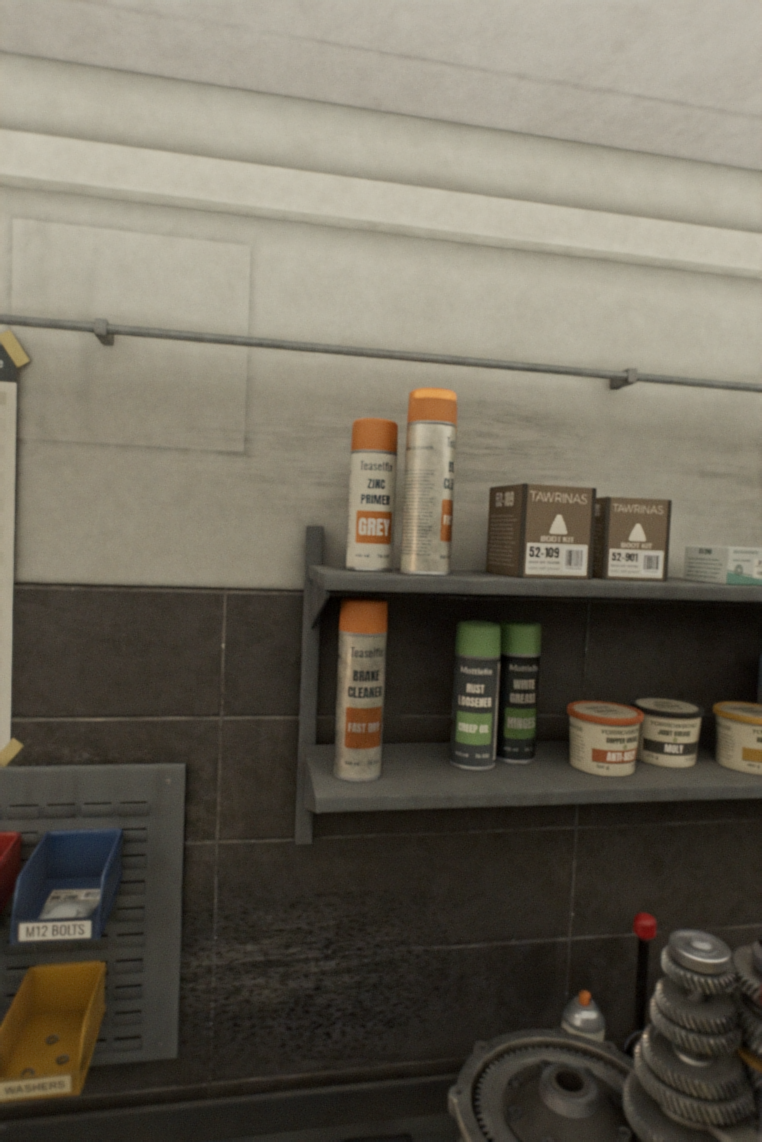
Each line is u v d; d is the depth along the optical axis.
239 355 1.077
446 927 1.182
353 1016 1.160
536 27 0.899
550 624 1.188
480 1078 0.854
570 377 1.179
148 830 1.071
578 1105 0.761
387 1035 1.173
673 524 1.229
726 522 1.248
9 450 1.016
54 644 1.043
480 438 1.155
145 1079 1.102
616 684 1.216
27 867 0.936
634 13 0.868
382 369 1.119
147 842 1.072
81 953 1.062
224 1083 1.126
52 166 0.978
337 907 1.145
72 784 1.047
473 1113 0.833
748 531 1.257
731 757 1.069
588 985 1.238
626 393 1.199
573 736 1.046
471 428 1.152
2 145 0.965
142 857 1.065
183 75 1.025
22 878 0.915
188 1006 1.109
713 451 1.236
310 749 1.082
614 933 1.242
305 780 1.098
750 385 1.170
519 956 1.210
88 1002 1.059
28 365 1.023
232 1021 1.123
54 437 1.035
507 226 1.104
